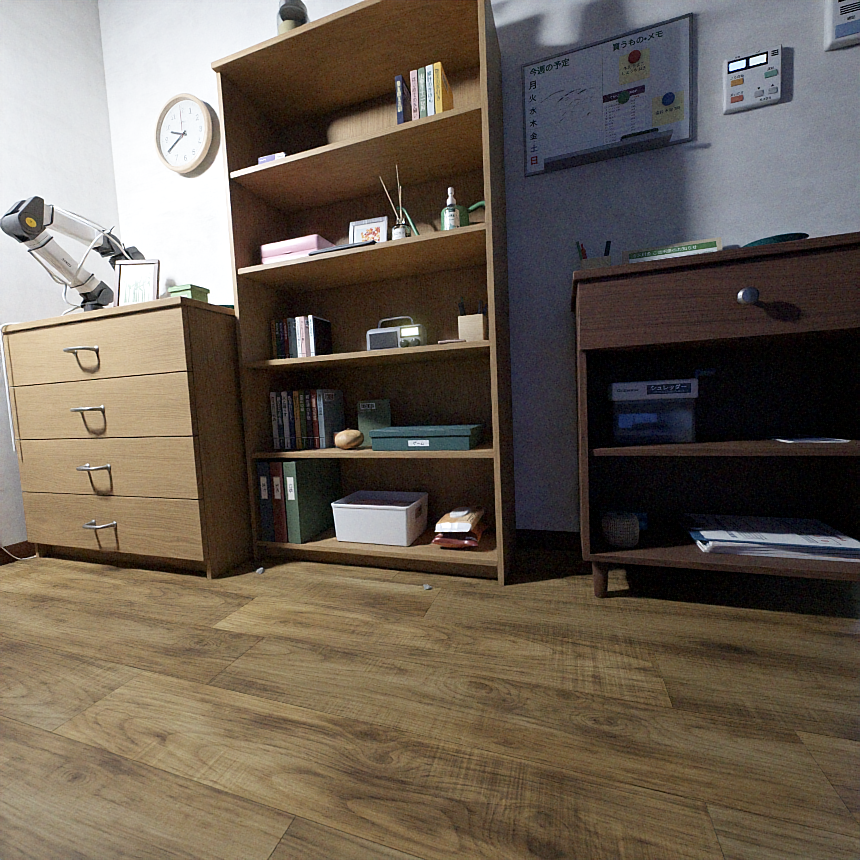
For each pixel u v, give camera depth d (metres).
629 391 0.969
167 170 1.666
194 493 1.151
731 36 1.043
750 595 0.951
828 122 0.996
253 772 0.549
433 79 1.106
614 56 1.125
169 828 0.480
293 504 1.251
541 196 1.219
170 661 0.803
